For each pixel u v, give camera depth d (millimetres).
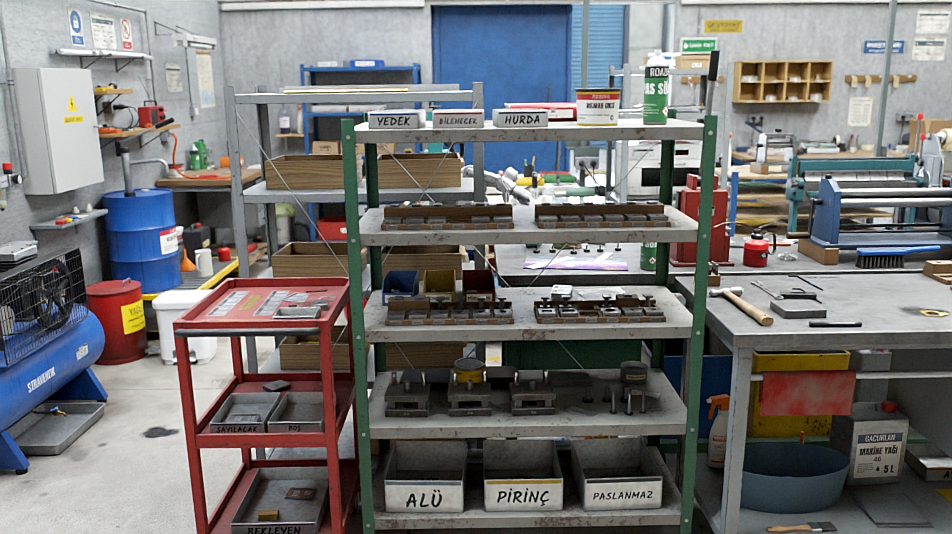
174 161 5332
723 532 2163
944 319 2064
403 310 2238
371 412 2299
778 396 2073
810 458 2462
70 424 3417
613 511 2291
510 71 7033
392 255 2700
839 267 2648
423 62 6821
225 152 6855
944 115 6965
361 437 2196
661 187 2478
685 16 6742
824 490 2286
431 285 2506
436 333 2125
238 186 2520
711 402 2524
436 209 2167
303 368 2806
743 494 2321
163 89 5486
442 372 2531
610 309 2211
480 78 7047
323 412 2345
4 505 2757
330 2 6655
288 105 6903
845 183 4432
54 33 4046
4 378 2922
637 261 2770
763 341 1976
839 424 2478
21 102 3651
